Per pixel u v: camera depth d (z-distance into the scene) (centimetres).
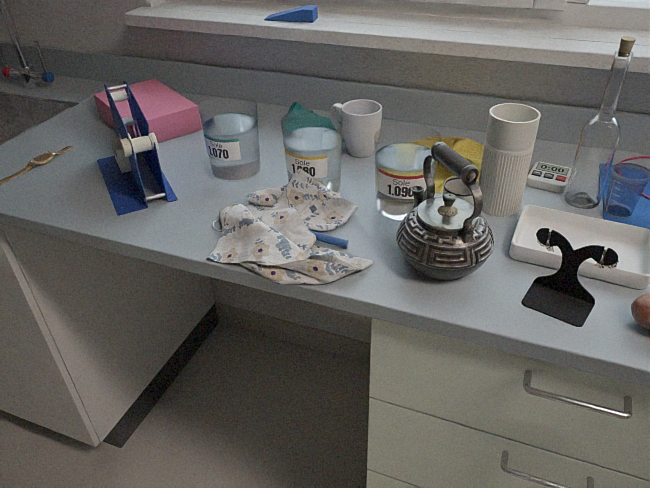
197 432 168.2
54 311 128.6
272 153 119.7
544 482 85.1
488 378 81.9
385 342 85.8
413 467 101.9
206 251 91.8
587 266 82.4
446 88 124.8
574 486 88.2
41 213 102.7
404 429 96.4
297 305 185.1
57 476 157.7
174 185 109.7
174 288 173.8
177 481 155.4
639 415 75.2
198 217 100.1
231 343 197.5
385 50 125.1
